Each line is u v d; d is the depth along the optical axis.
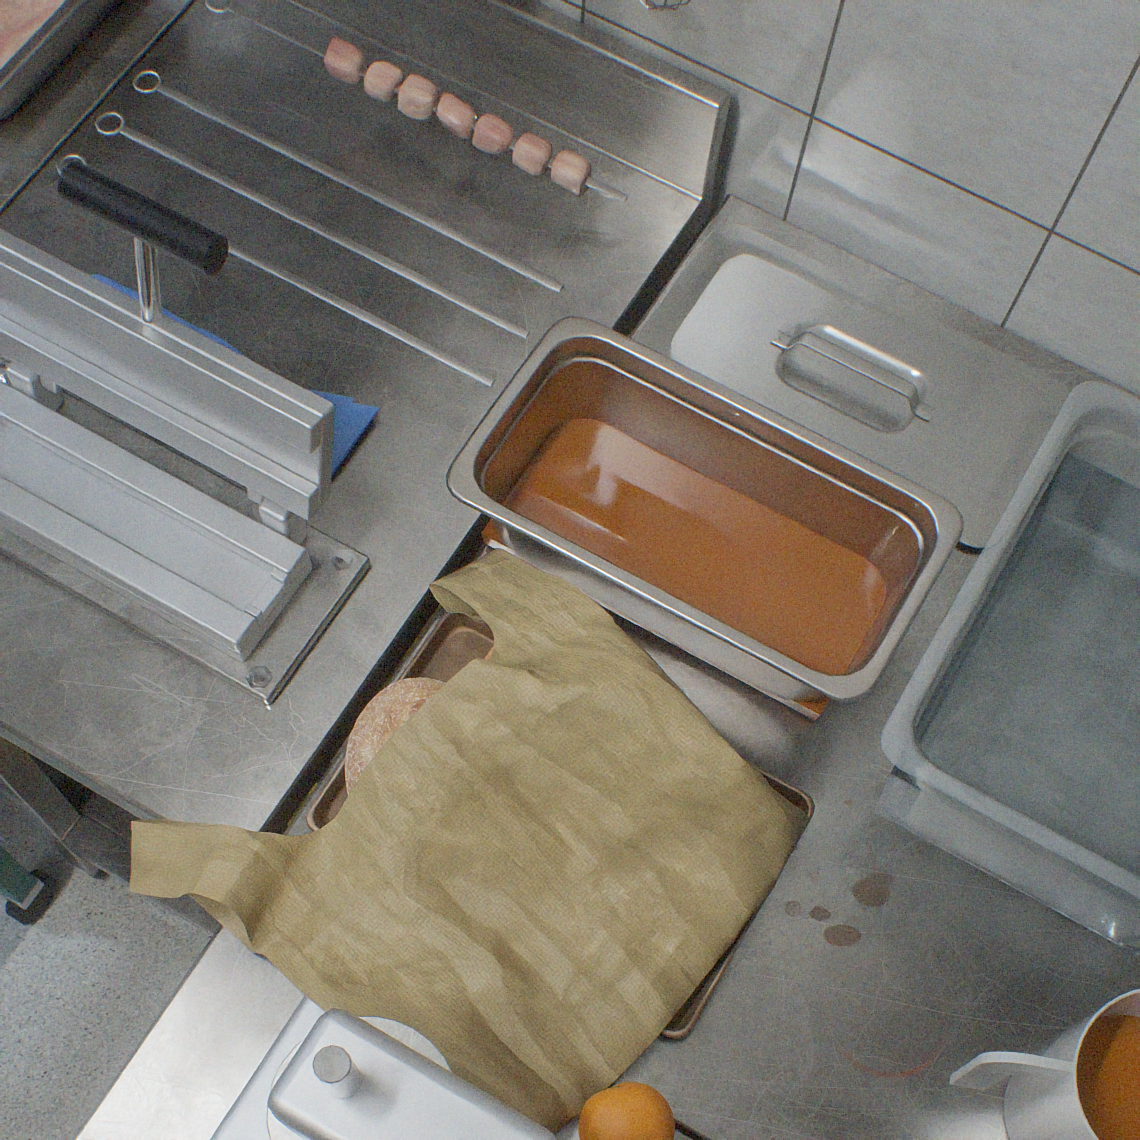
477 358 1.150
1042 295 1.142
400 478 1.113
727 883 0.959
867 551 1.077
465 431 1.128
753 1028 0.988
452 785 0.946
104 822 1.748
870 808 1.042
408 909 0.955
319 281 1.168
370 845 0.965
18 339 1.030
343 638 1.069
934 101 1.042
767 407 1.134
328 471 1.004
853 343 1.160
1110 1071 0.904
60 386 1.066
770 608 1.069
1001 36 0.971
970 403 1.142
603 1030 0.958
